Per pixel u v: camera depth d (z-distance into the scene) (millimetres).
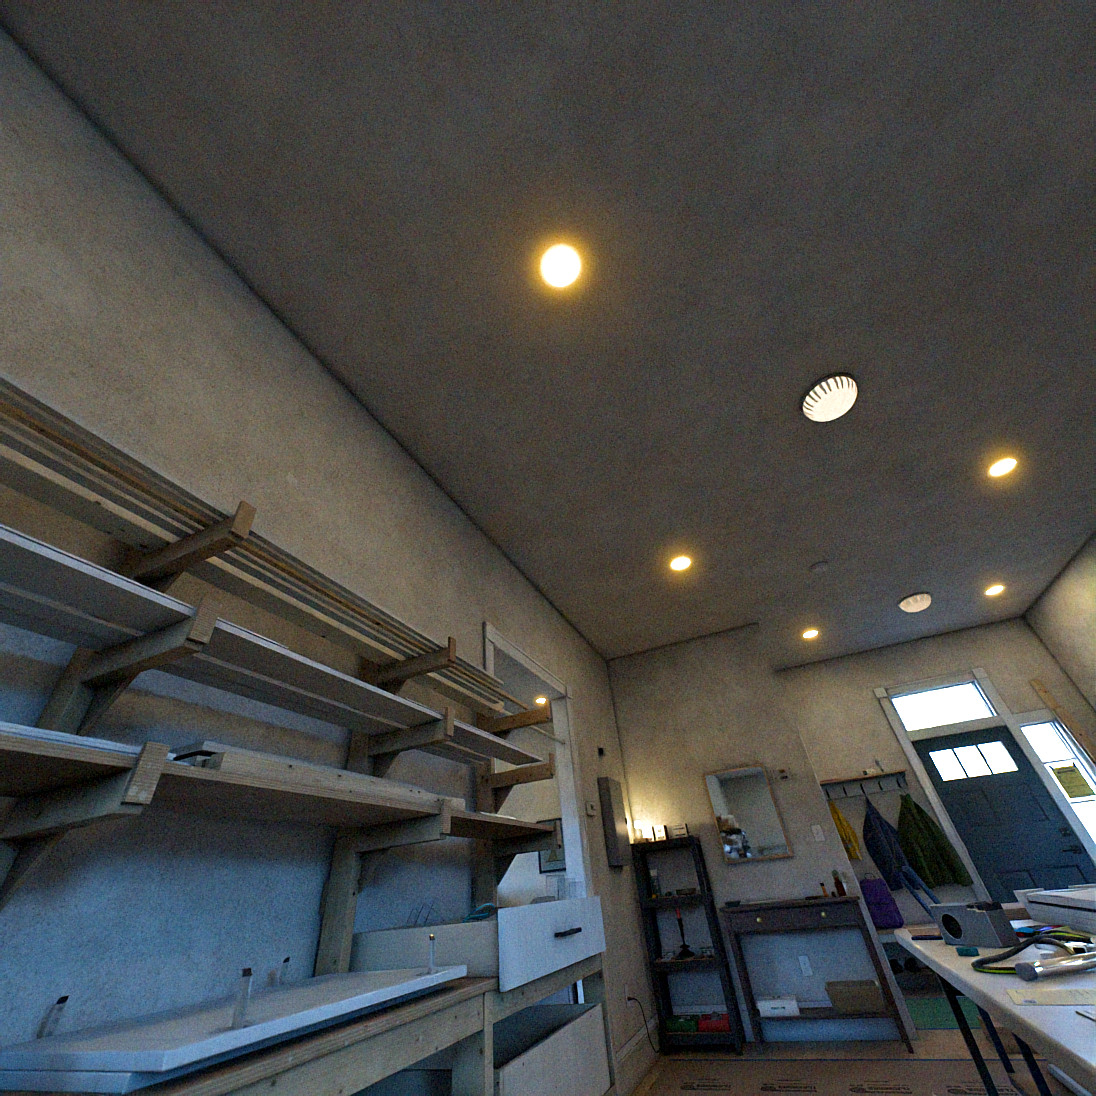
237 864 1256
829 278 2158
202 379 1622
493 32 1457
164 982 1048
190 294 1685
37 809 818
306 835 1460
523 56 1504
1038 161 1858
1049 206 1994
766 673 4754
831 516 3632
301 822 1330
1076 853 4446
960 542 4102
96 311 1362
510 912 1293
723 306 2220
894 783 5224
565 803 3480
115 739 1100
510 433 2715
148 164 1635
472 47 1478
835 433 2936
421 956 1310
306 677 1220
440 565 2711
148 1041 673
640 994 3457
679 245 1991
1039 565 4569
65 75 1451
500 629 3179
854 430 2930
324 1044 763
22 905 894
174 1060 609
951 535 3999
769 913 3584
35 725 966
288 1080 707
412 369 2341
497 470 2940
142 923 1044
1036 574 4717
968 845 4764
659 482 3156
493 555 3454
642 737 4924
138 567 1151
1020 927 1547
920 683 5592
